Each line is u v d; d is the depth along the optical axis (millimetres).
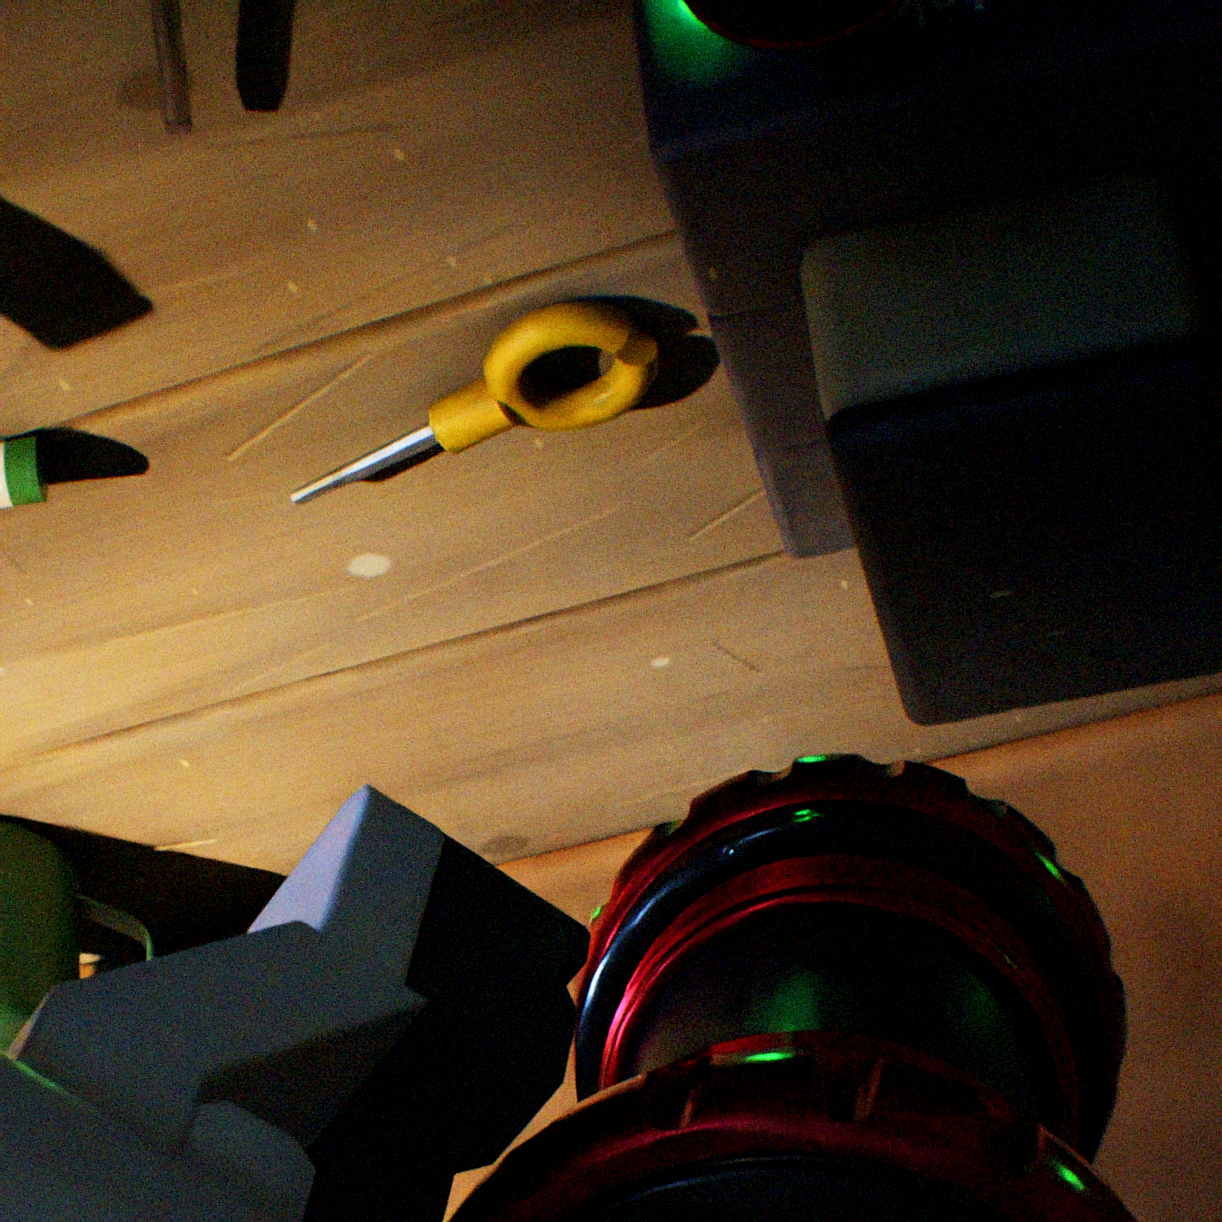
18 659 803
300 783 875
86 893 936
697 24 532
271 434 712
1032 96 510
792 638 809
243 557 762
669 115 525
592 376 695
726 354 579
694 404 707
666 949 199
